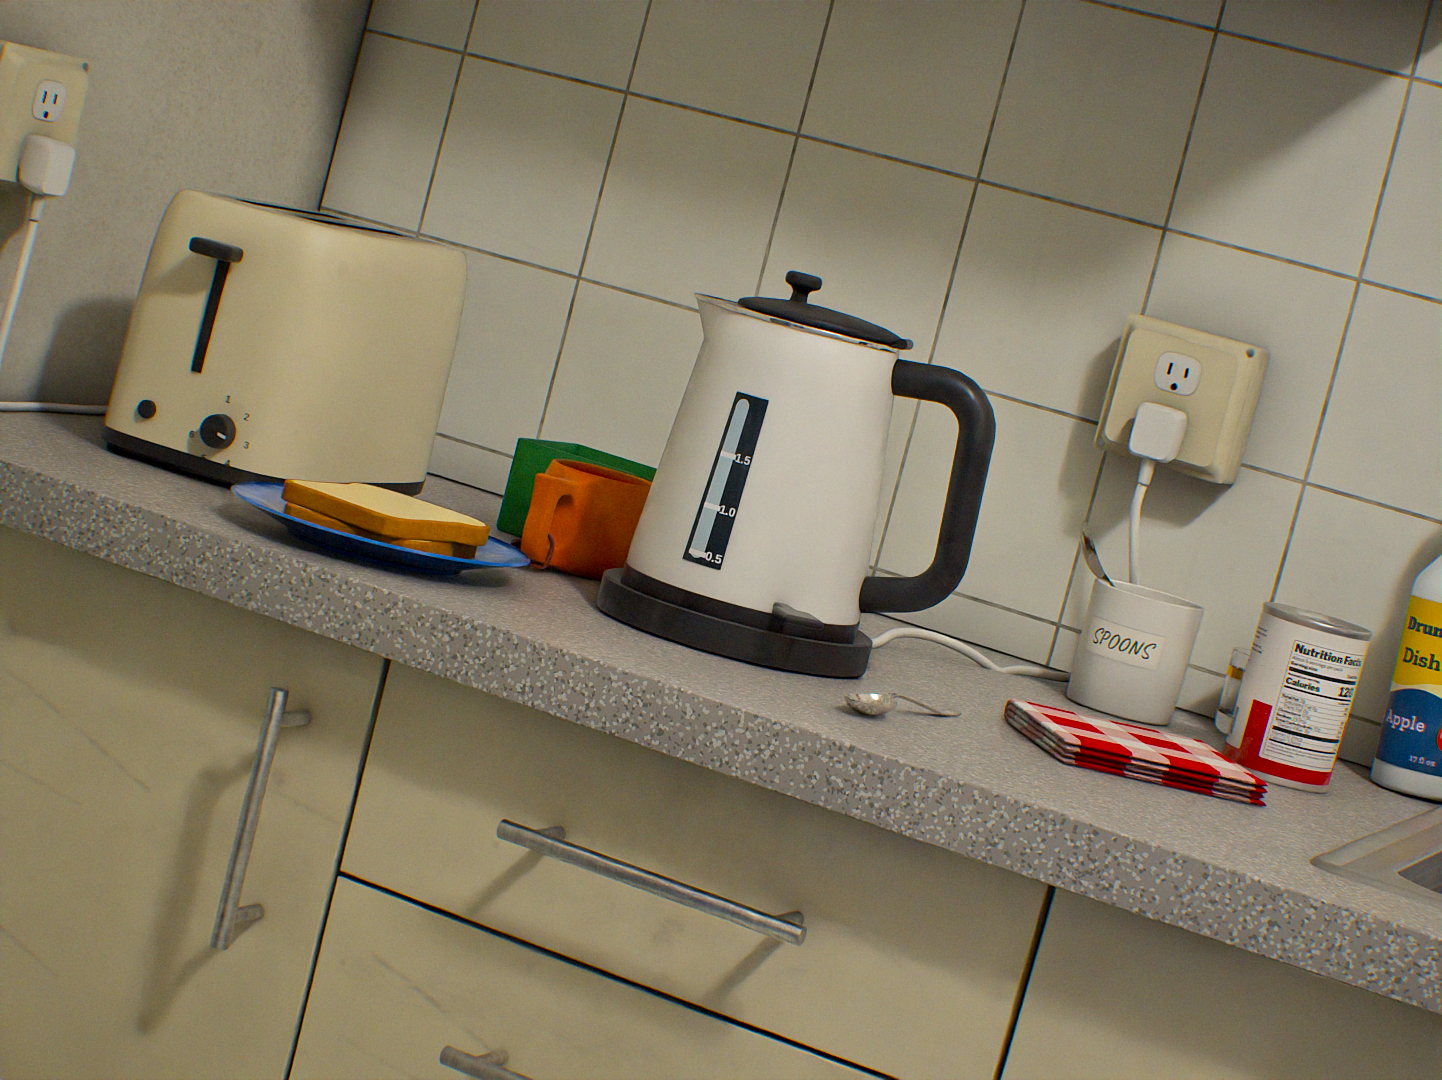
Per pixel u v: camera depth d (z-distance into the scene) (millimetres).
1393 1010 1690
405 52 2570
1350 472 2256
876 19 2403
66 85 2171
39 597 2049
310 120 2557
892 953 1809
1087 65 2335
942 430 2383
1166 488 2312
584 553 2159
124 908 2023
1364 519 2252
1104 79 2330
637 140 2485
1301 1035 1711
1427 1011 1683
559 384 2513
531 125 2523
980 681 2179
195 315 2153
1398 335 2241
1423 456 2234
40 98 2147
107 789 2028
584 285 2504
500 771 1911
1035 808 1732
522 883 1905
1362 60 2250
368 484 2254
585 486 2155
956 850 1751
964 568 2027
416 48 2566
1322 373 2264
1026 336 2356
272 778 1976
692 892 1813
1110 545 2330
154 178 2384
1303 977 1711
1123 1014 1753
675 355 2472
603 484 2161
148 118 2354
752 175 2445
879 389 2009
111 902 2027
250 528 2000
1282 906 1676
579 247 2506
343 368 2173
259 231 2142
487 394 2539
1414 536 2237
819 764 1784
